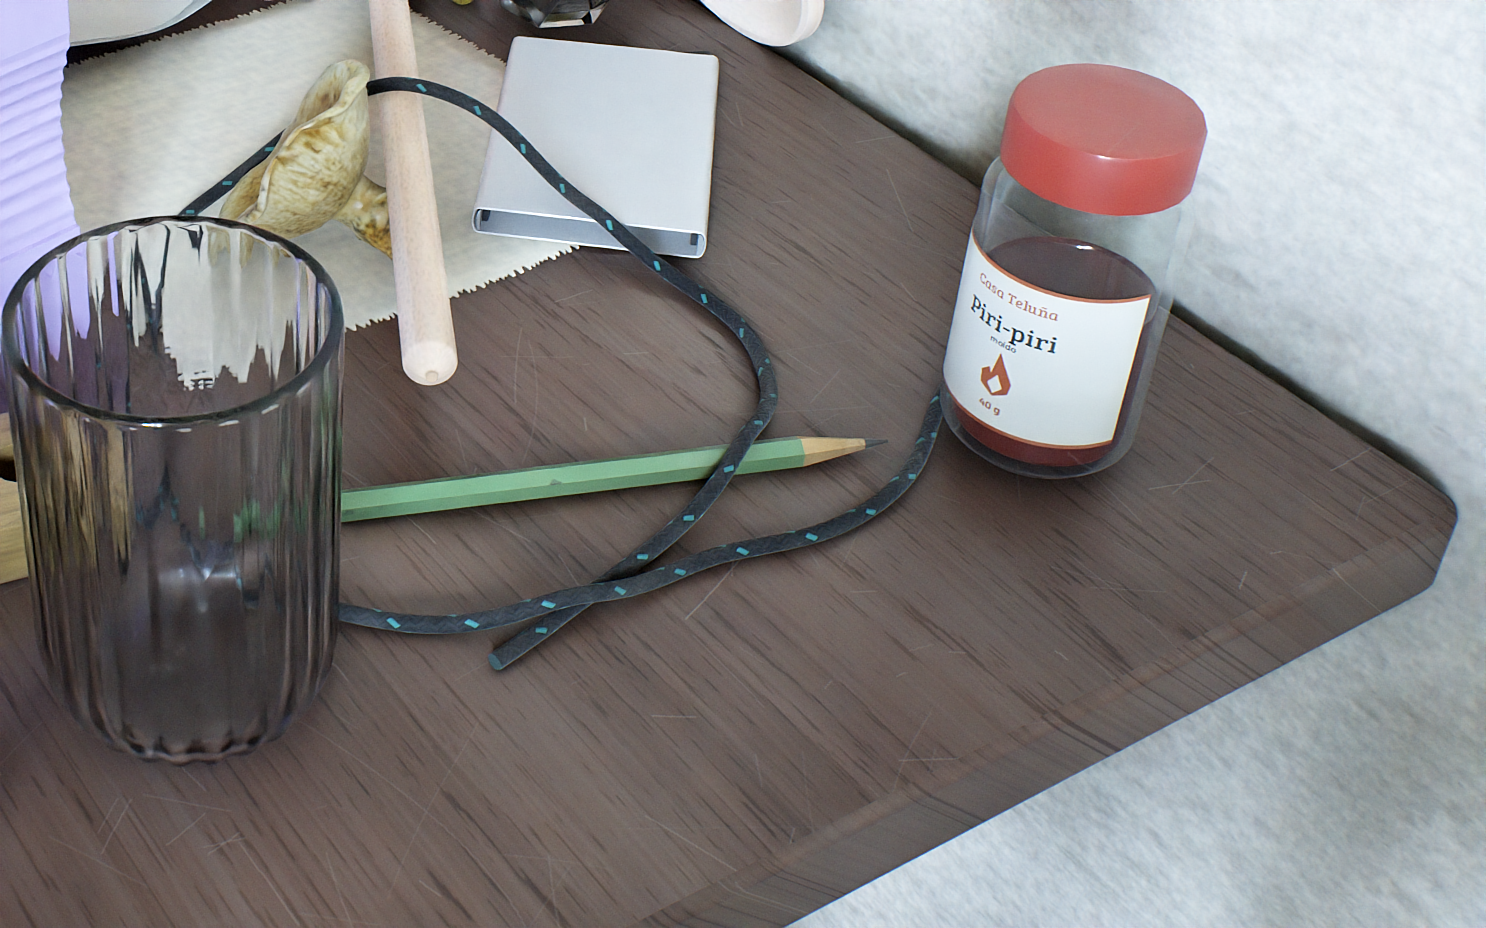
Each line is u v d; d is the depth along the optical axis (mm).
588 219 602
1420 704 559
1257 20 543
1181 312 592
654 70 667
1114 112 485
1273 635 494
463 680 478
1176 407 546
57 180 569
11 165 558
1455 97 501
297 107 672
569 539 513
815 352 568
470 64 690
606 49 678
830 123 657
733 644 485
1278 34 539
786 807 447
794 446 528
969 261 513
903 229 611
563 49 678
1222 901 644
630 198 610
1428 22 502
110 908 432
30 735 469
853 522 511
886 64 668
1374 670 569
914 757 457
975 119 641
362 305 589
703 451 527
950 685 473
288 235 595
